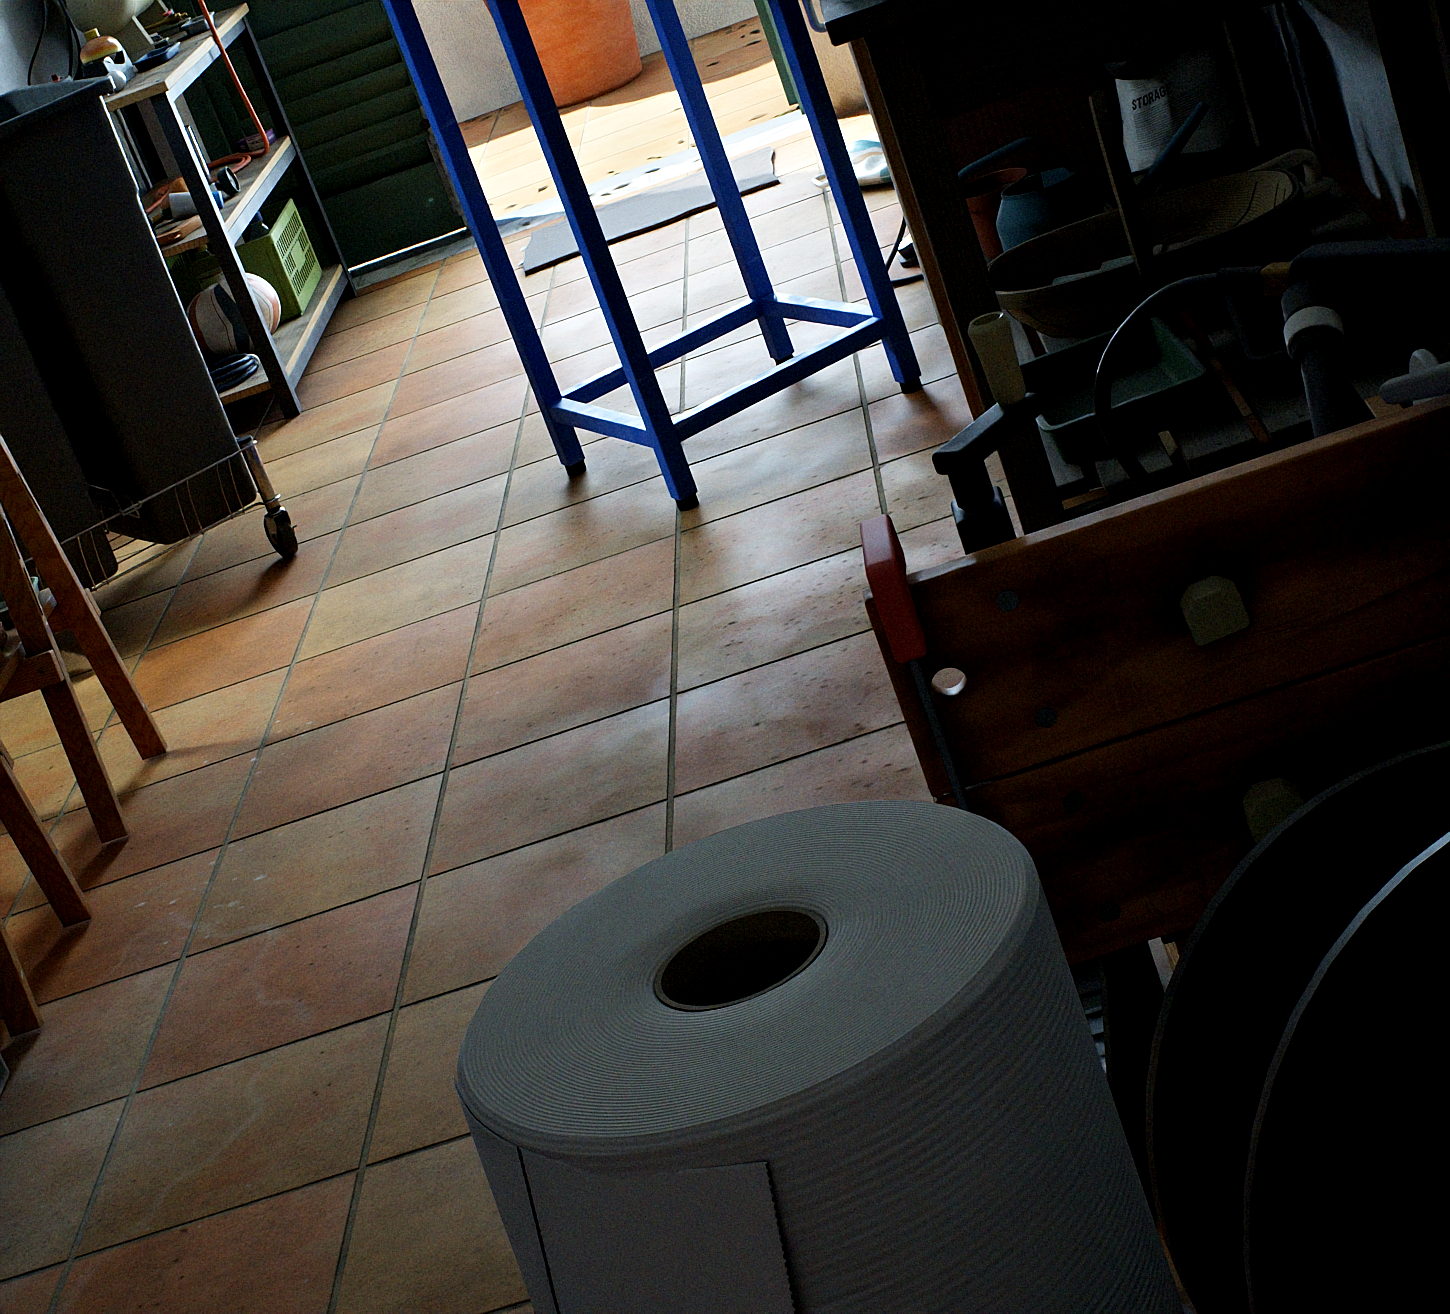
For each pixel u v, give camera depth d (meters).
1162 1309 1.031
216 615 4.676
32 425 4.562
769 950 1.050
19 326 4.540
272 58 6.799
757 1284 0.930
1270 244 3.236
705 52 8.239
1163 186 3.642
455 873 3.335
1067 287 3.233
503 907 3.199
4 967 3.314
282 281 6.235
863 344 4.390
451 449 5.126
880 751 3.228
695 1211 0.924
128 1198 2.868
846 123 6.579
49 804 4.090
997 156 3.542
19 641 3.803
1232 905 1.342
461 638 4.123
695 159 6.812
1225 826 1.541
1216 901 1.349
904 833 1.057
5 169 4.474
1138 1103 1.887
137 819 3.898
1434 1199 1.088
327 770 3.811
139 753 4.101
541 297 6.015
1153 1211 1.996
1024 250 3.451
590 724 3.625
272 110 6.589
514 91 8.622
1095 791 1.532
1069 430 2.944
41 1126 3.097
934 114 2.722
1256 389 2.981
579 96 8.165
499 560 4.407
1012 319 3.535
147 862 3.731
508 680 3.886
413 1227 2.613
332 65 6.807
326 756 3.863
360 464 5.256
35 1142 3.065
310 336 6.137
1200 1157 1.347
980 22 2.701
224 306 5.976
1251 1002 1.345
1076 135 3.995
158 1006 3.286
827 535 3.973
